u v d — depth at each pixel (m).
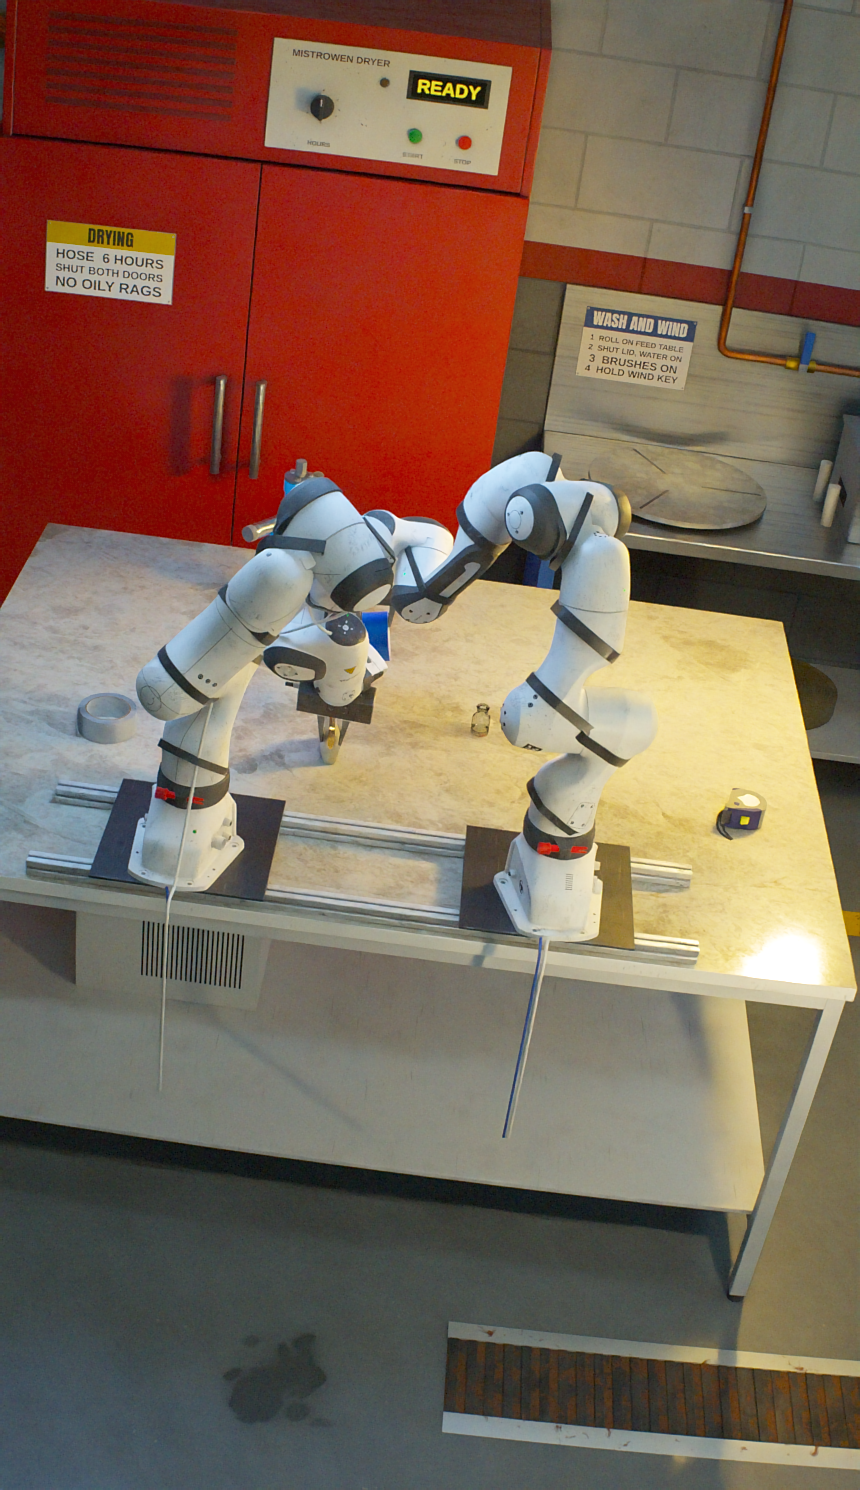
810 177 4.602
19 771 3.287
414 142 3.950
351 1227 3.550
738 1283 3.467
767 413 4.941
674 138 4.569
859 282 4.743
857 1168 3.856
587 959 3.049
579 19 4.421
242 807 3.219
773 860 3.347
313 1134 3.439
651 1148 3.518
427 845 3.231
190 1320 3.300
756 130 4.546
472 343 4.179
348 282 4.115
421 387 4.241
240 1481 3.013
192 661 2.843
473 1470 3.094
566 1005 3.854
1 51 4.517
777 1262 3.599
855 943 4.539
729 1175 3.478
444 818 3.332
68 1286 3.327
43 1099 3.420
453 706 3.666
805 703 4.955
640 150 4.590
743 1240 3.438
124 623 3.783
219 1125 3.427
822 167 4.587
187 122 3.956
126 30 3.851
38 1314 3.260
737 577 5.221
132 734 3.426
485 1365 3.292
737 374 4.886
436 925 3.045
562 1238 3.593
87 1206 3.503
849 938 4.554
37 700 3.494
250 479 4.385
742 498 4.714
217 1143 3.386
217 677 2.859
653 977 3.074
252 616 2.774
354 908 3.034
